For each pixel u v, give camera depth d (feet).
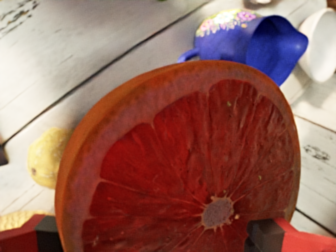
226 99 0.290
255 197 0.342
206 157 0.288
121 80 1.122
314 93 1.967
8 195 1.020
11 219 0.966
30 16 0.842
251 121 0.316
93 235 0.232
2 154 0.916
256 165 0.334
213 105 0.282
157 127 0.252
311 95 1.966
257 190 0.342
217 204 0.307
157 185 0.261
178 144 0.266
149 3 1.057
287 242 0.277
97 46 1.015
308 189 1.421
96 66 1.042
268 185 0.354
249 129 0.317
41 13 0.858
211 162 0.292
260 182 0.343
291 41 1.059
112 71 1.087
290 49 1.069
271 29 1.090
